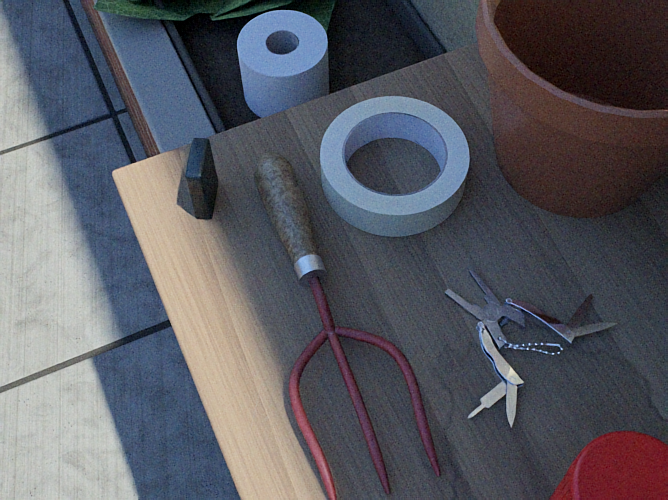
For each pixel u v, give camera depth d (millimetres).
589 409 583
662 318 617
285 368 600
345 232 657
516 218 662
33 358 1503
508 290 630
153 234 658
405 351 606
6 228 1641
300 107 721
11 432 1433
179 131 1169
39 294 1567
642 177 601
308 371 599
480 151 696
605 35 673
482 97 725
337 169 651
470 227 658
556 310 621
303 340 611
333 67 1277
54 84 1825
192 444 1421
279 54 1161
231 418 582
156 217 666
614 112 515
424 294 629
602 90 706
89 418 1445
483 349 605
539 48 677
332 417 581
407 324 617
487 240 652
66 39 1892
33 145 1742
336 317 620
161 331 1527
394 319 619
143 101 1197
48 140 1748
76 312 1548
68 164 1717
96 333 1527
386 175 684
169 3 1315
